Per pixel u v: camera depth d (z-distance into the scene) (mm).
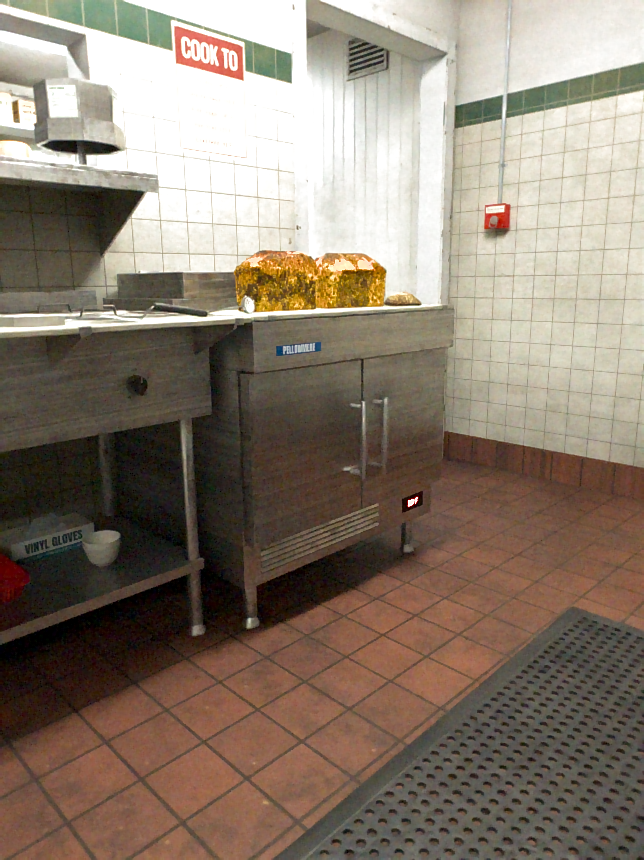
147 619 1919
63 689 1592
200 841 1155
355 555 2350
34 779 1304
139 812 1220
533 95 2947
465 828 1170
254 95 2377
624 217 2757
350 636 1816
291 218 2591
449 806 1216
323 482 1858
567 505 2845
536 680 1594
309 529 1914
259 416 1649
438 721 1457
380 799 1234
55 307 1965
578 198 2881
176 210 2225
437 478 2274
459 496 2978
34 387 1362
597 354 2936
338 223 3920
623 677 1616
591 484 3056
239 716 1486
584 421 3031
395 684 1598
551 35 2847
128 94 2043
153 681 1620
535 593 2052
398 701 1533
